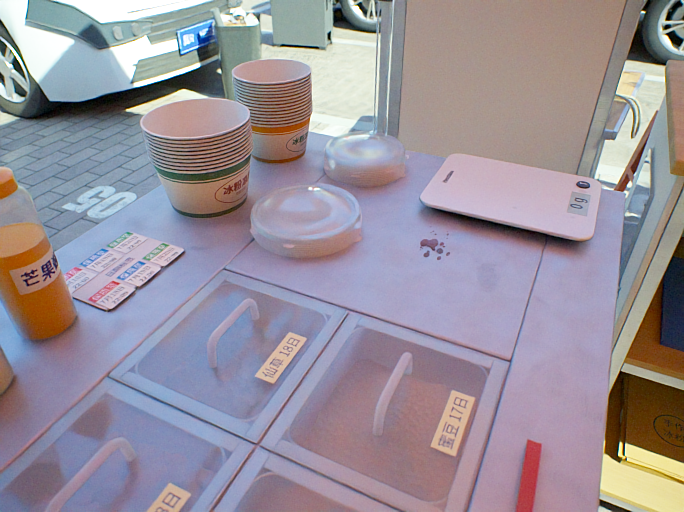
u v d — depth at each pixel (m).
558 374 0.476
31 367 0.486
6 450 0.416
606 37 0.979
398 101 1.187
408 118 1.201
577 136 1.095
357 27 5.039
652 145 1.112
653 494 1.173
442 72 1.118
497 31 1.037
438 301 0.558
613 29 0.968
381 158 0.780
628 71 2.188
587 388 0.463
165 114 0.702
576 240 0.626
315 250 0.620
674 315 1.048
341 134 3.060
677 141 0.792
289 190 0.715
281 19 4.478
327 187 0.716
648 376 0.977
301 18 4.427
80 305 0.556
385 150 0.803
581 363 0.487
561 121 1.090
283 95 0.750
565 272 0.598
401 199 0.734
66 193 2.507
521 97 1.091
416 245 0.643
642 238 0.915
